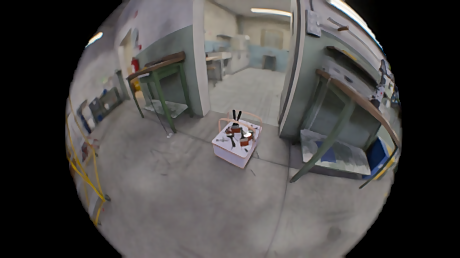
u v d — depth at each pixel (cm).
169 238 40.2
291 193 73.8
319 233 35.6
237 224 57.9
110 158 82.9
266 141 121.1
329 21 23.5
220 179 87.6
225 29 292.1
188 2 46.2
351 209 35.1
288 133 117.4
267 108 176.6
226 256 35.5
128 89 229.6
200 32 85.4
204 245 42.1
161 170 88.9
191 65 106.1
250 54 482.0
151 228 41.6
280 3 131.3
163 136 125.4
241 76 335.6
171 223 51.8
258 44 428.1
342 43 30.7
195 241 43.8
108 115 191.2
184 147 113.4
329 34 33.7
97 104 133.2
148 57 114.4
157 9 47.4
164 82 139.9
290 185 79.8
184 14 59.5
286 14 203.3
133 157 94.6
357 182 56.1
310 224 46.7
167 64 82.4
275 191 77.3
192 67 107.6
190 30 74.9
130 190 62.5
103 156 80.1
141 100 231.4
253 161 101.7
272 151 110.2
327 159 69.1
